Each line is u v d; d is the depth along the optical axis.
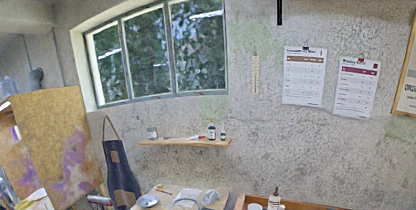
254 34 0.687
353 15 0.463
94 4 0.790
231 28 0.705
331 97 0.716
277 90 0.811
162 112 1.122
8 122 1.246
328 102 0.736
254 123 0.963
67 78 1.187
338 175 0.913
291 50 0.663
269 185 1.134
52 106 1.045
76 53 1.062
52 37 1.001
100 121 1.327
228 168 1.182
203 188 1.339
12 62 1.255
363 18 0.452
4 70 1.349
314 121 0.820
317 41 0.597
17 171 1.434
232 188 1.253
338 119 0.758
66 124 1.190
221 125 1.039
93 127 1.384
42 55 1.120
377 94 0.602
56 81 1.235
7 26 0.711
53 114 1.070
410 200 0.761
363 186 0.873
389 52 0.478
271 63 0.744
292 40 0.640
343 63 0.596
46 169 1.119
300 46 0.642
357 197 0.922
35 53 1.127
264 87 0.827
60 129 1.154
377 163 0.770
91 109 1.359
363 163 0.810
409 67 0.461
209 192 1.167
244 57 0.774
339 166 0.882
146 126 1.219
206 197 1.177
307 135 0.877
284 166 1.028
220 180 1.253
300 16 0.560
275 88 0.809
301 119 0.843
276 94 0.824
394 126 0.634
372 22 0.444
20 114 0.858
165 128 1.177
